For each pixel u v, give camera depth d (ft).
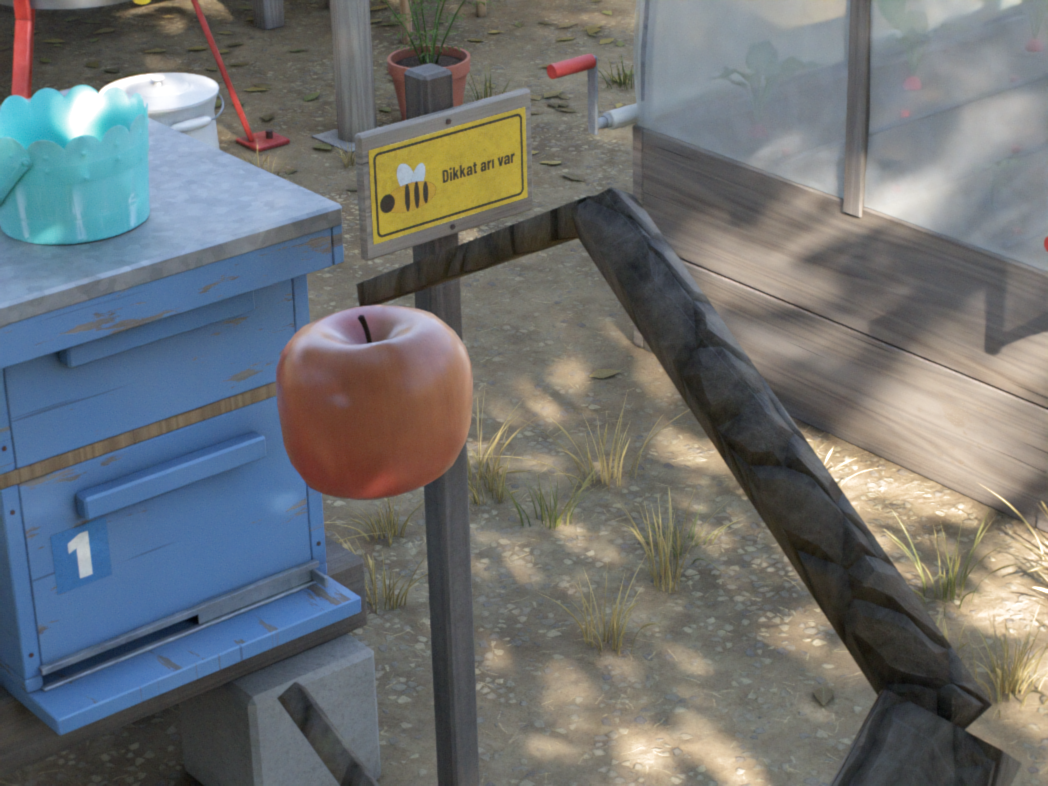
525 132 8.567
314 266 8.884
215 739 9.884
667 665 10.933
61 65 19.570
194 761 10.112
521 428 12.532
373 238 8.278
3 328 8.117
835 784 1.994
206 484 9.082
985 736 10.340
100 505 8.701
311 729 2.779
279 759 9.723
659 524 11.994
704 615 11.330
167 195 8.999
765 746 10.314
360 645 9.895
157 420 8.840
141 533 8.960
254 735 9.612
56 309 8.223
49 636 8.841
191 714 9.998
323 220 8.835
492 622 11.320
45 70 19.457
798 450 2.140
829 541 2.084
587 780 10.115
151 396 8.788
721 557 11.835
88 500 8.662
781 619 11.278
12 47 20.071
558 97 18.481
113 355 8.622
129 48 19.955
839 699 10.637
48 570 8.743
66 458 8.635
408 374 2.610
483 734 10.454
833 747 10.294
